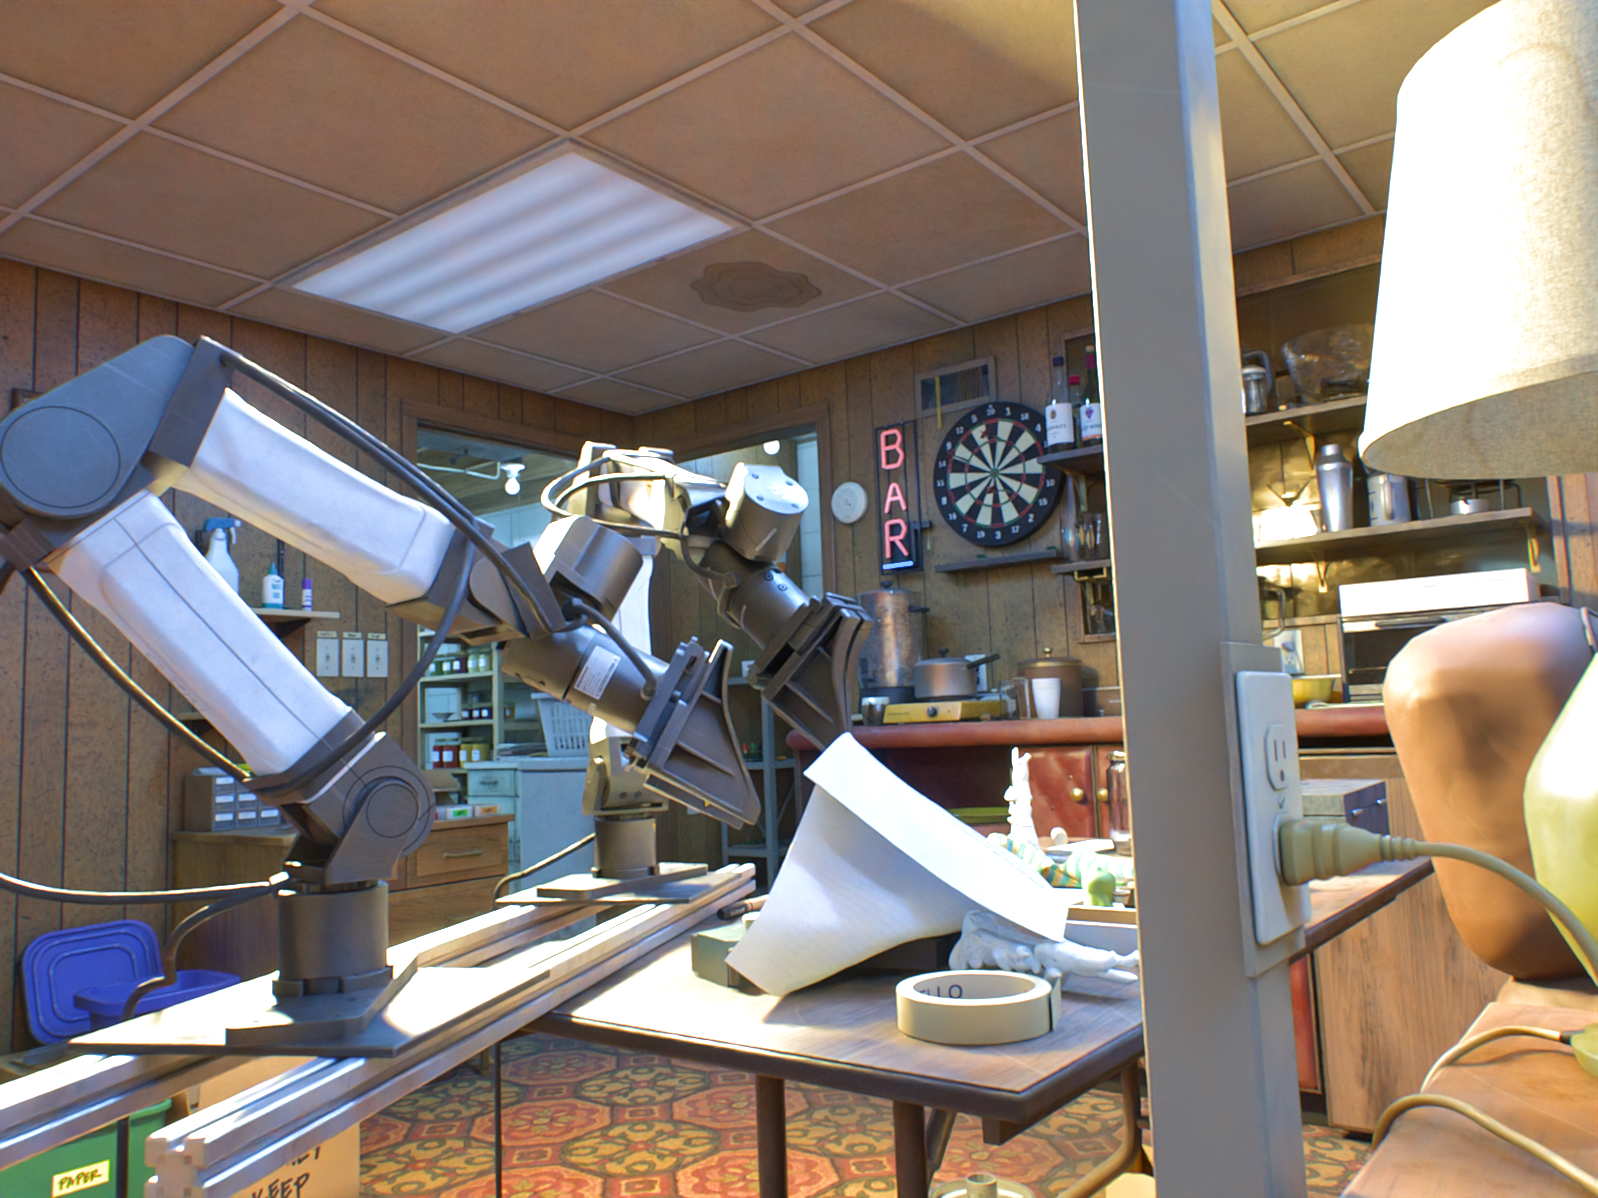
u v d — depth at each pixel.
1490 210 0.647
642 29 2.164
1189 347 0.540
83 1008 2.641
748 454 5.330
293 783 0.694
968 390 3.829
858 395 4.099
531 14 2.106
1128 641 0.549
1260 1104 0.501
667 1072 3.292
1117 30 0.571
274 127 2.455
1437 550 2.968
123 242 2.972
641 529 1.009
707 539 0.996
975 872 0.877
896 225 3.056
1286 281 3.224
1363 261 3.107
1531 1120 0.600
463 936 0.996
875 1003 0.821
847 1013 0.796
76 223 2.861
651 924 1.053
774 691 0.958
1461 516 2.760
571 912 1.222
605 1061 3.429
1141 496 0.549
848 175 2.769
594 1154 2.670
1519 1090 0.646
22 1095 0.570
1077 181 2.847
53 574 3.053
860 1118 2.843
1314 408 2.927
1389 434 0.815
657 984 0.912
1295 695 2.704
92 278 3.187
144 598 0.659
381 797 0.717
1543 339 0.608
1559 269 0.609
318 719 0.711
